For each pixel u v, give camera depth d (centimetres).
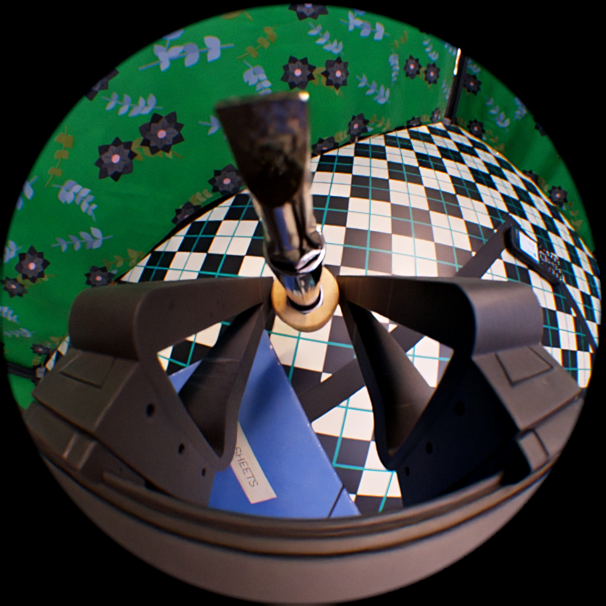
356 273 25.2
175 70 12.9
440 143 35.0
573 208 20.6
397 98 30.5
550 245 22.6
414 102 32.4
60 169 12.2
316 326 8.5
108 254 26.3
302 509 15.7
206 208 147.8
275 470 17.6
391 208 28.4
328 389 20.9
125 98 12.4
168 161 23.5
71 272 23.5
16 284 14.8
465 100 30.5
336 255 26.4
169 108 17.2
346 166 33.1
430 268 24.2
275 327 24.1
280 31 13.5
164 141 20.7
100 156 15.7
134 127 16.4
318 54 18.3
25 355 22.5
